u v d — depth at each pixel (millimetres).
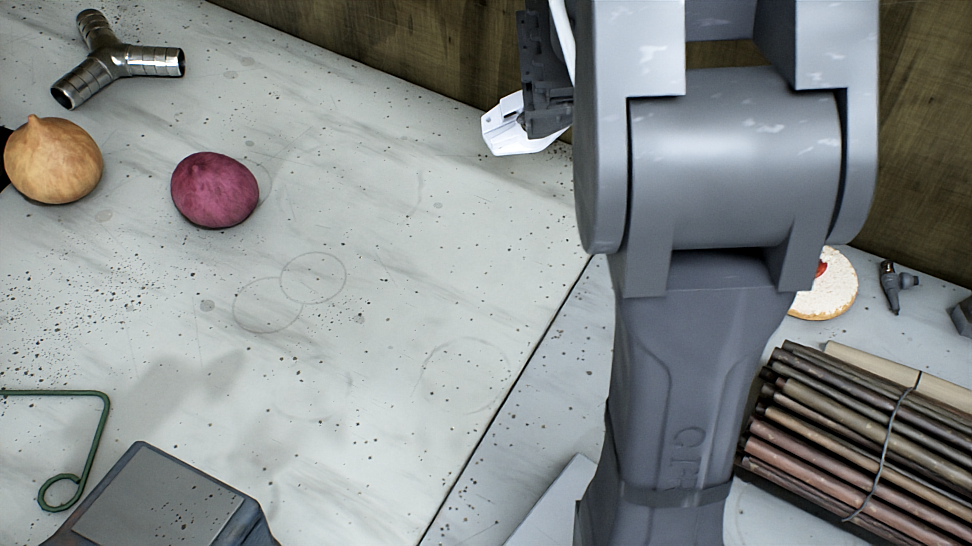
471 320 794
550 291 812
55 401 747
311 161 896
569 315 793
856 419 637
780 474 663
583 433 730
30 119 807
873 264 829
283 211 860
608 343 778
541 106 686
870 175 333
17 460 719
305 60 976
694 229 341
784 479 666
